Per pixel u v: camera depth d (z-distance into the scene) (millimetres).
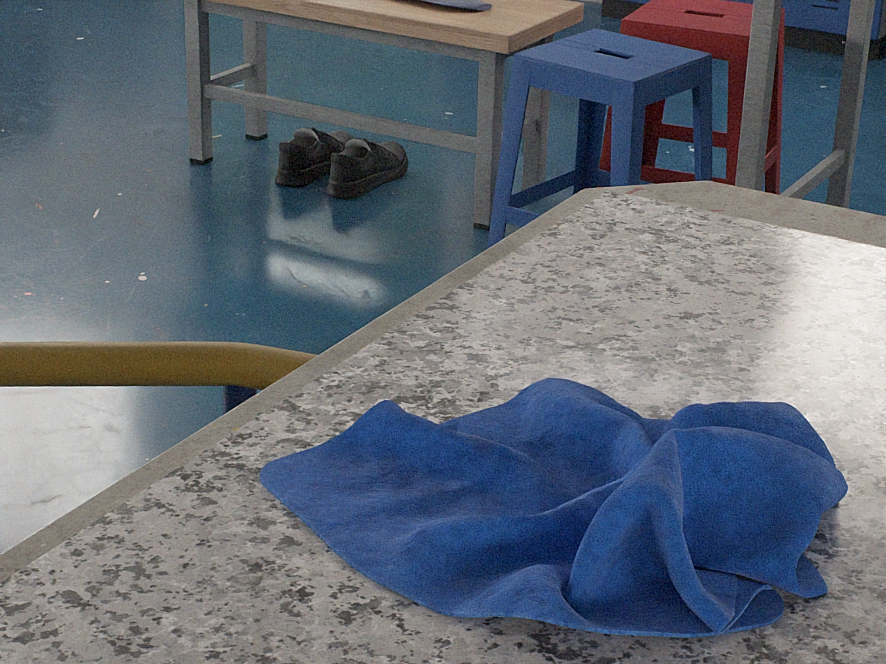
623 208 1341
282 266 3496
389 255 3567
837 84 4829
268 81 4699
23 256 3506
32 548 867
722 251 1263
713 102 4635
